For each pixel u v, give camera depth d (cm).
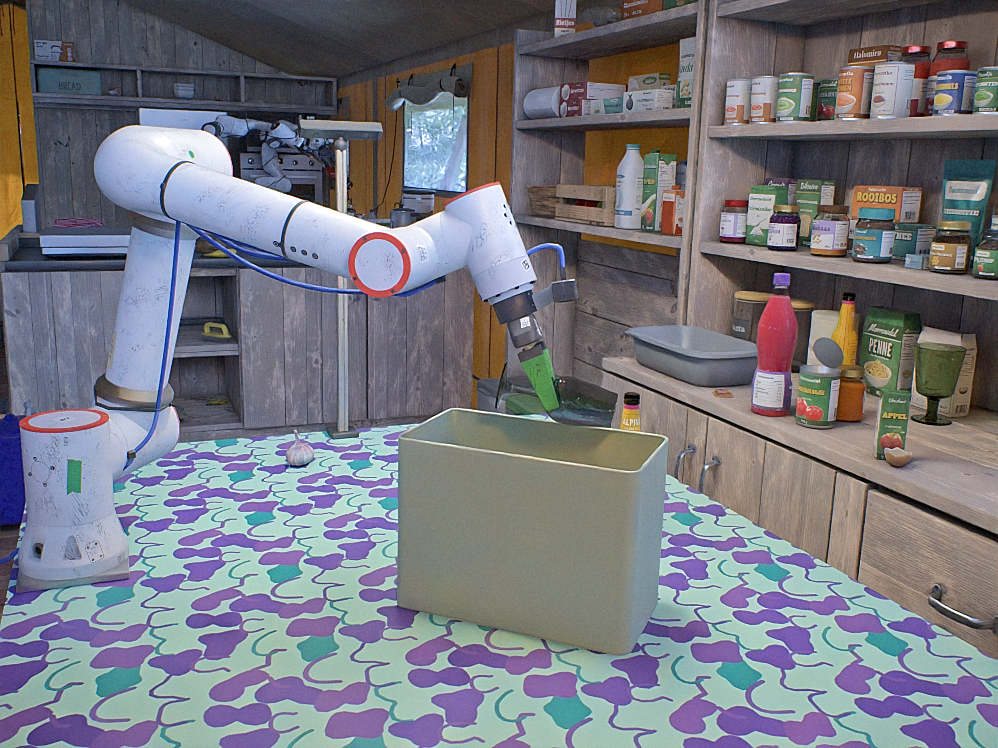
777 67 243.9
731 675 114.0
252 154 684.3
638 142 335.0
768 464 185.8
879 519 159.5
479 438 140.0
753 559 148.2
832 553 170.6
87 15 681.8
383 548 148.6
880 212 194.1
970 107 175.5
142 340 140.4
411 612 127.7
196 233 138.1
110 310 414.2
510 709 105.6
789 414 192.6
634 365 236.2
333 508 165.0
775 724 104.1
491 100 457.9
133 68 675.8
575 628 119.4
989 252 170.3
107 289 412.0
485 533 121.9
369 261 114.1
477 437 140.1
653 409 224.1
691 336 243.2
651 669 114.8
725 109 235.6
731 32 236.6
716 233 247.2
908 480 153.1
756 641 122.4
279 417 452.7
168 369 145.8
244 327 437.6
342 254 115.5
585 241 362.5
